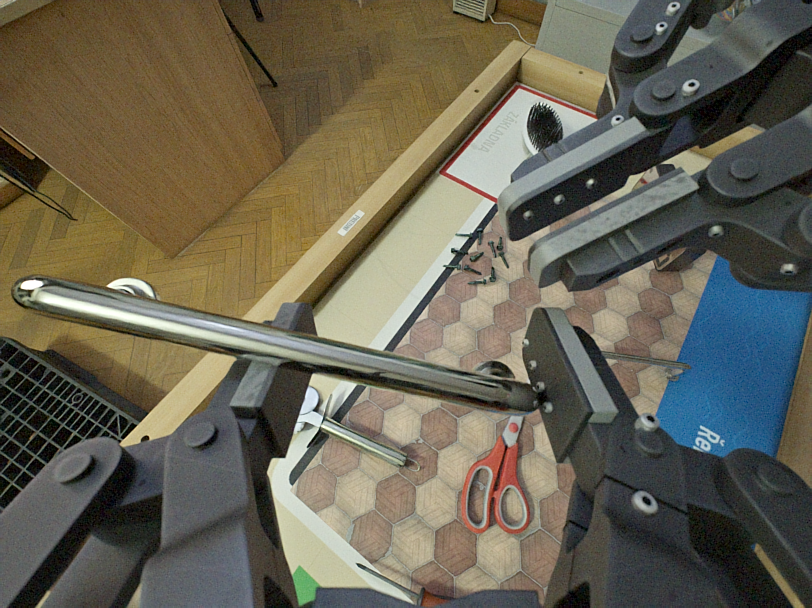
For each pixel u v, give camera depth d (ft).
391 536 1.190
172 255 4.269
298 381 0.294
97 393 3.160
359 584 1.138
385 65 5.915
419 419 1.352
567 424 0.250
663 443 0.197
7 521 0.164
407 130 5.225
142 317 0.233
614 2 2.223
